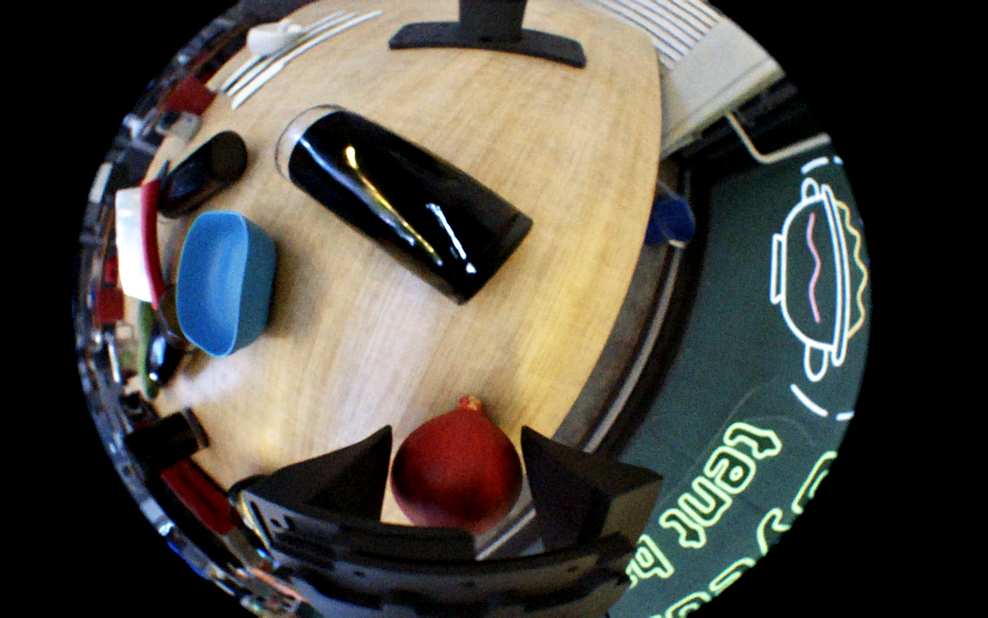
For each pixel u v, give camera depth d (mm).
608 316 147
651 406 662
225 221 112
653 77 145
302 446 144
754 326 380
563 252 145
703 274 655
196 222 94
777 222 308
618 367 916
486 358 145
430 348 145
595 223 146
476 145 143
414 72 139
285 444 143
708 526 173
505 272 145
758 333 358
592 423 927
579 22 140
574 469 63
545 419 147
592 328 147
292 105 136
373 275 143
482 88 141
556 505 64
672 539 234
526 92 142
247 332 108
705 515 211
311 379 143
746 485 164
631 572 227
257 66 117
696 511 248
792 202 221
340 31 131
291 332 142
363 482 67
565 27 140
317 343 143
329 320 143
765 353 313
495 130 143
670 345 742
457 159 143
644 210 146
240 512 76
